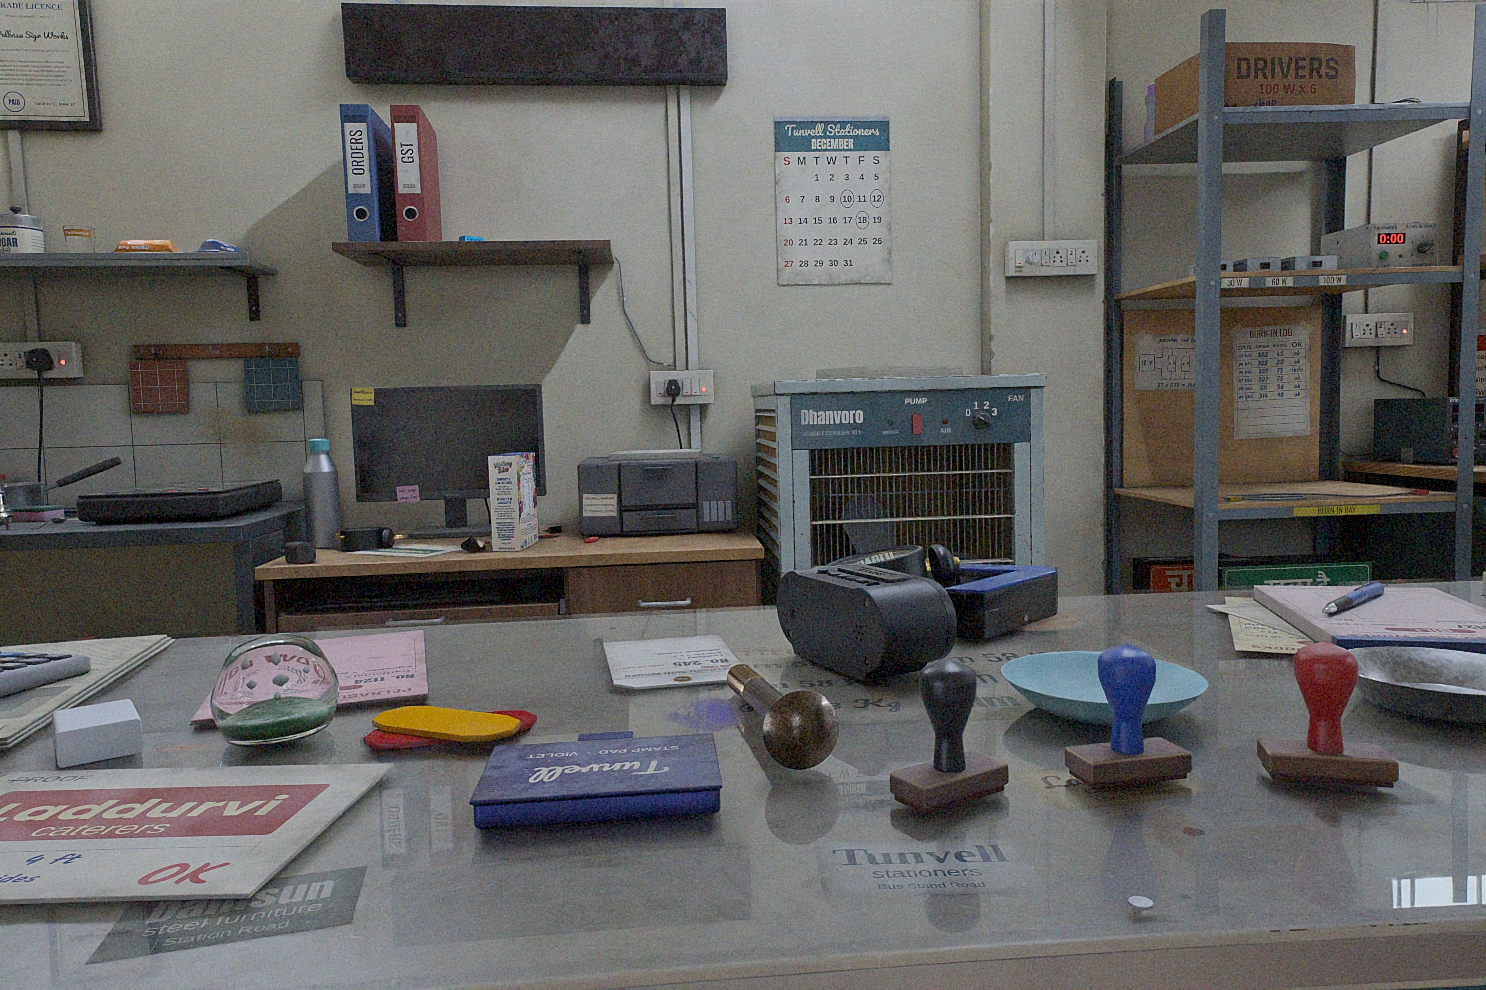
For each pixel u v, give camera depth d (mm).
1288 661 758
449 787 549
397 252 2379
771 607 2468
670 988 366
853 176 2685
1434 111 2297
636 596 2114
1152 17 2729
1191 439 2789
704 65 2577
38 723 666
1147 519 2828
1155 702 578
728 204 2665
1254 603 935
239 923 411
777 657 804
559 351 2654
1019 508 2207
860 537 2346
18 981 378
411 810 519
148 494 2142
